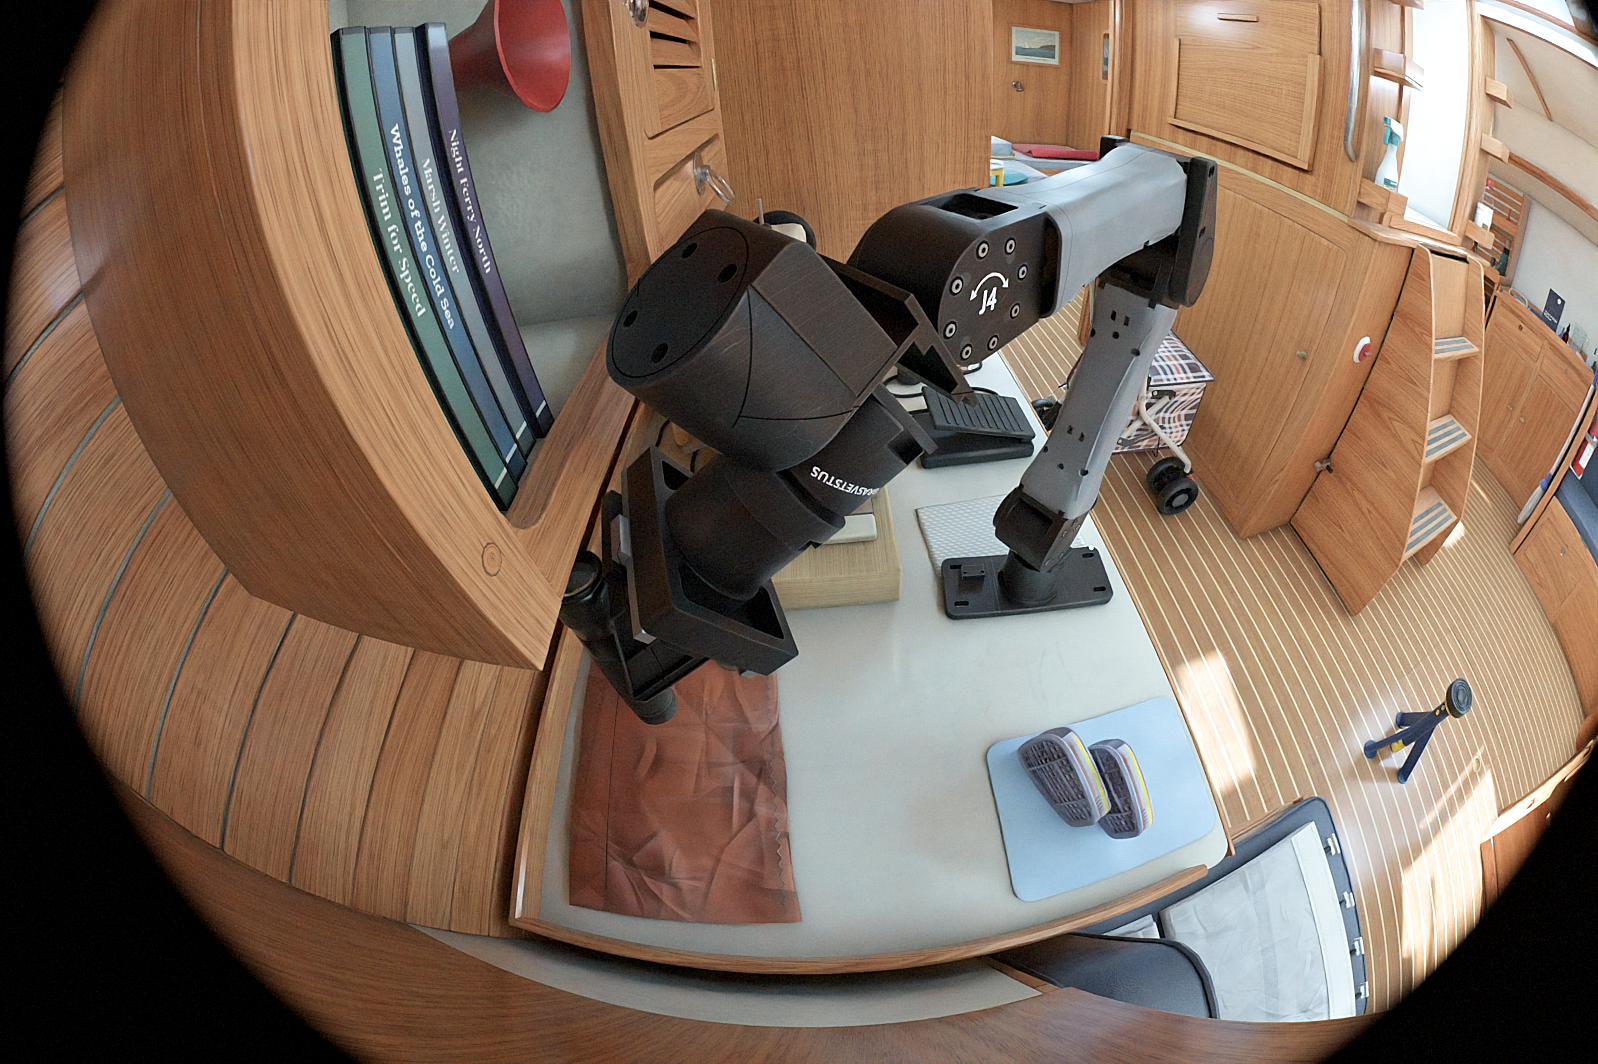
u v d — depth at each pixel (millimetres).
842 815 335
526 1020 58
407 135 122
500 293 187
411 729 226
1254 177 1124
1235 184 1216
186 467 80
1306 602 1055
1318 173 872
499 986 83
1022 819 312
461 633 122
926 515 619
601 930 223
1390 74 534
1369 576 905
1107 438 384
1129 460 1678
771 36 655
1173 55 1299
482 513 123
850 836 318
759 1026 114
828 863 298
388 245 118
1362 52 585
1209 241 316
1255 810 631
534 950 181
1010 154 3459
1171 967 110
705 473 205
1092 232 223
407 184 126
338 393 73
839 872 291
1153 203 260
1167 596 1204
